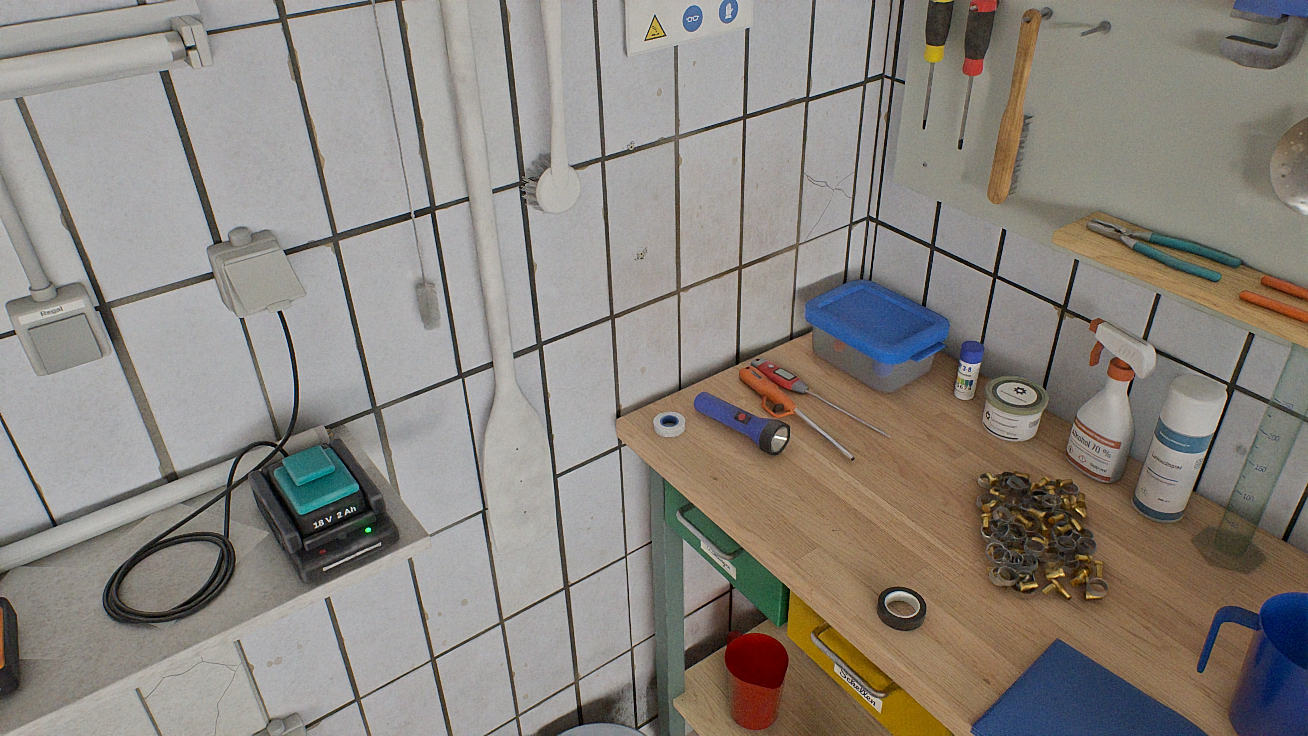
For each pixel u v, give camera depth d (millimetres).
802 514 1357
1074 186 1342
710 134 1424
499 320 1293
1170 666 1137
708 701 1889
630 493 1682
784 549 1302
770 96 1460
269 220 1095
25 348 970
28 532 1095
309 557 1032
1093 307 1419
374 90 1100
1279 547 1288
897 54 1551
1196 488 1390
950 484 1401
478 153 1163
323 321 1190
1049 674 1117
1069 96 1301
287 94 1046
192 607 1013
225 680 1348
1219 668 1133
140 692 1278
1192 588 1233
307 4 1018
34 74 839
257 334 1148
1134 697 1090
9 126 913
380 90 1104
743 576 1457
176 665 975
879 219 1707
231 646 1328
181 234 1046
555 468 1548
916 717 1219
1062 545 1276
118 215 1002
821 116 1544
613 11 1236
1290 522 1296
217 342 1124
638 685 1967
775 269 1644
